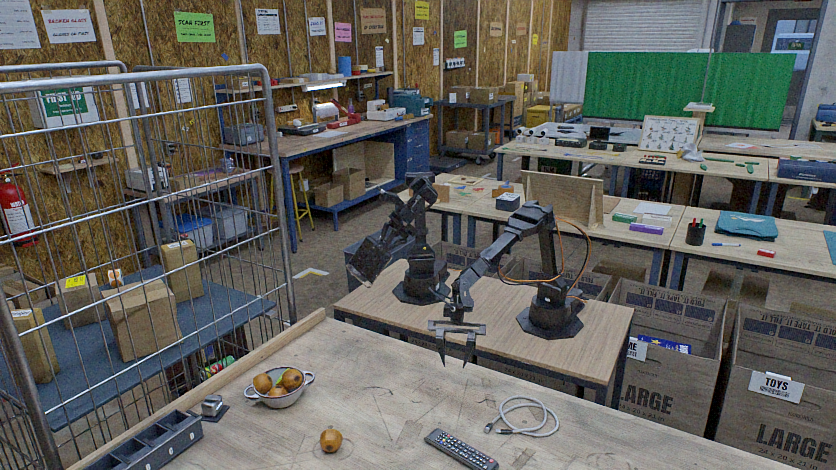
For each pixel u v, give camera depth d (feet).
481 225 17.239
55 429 4.011
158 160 13.896
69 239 12.345
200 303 5.840
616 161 14.639
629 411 7.965
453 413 4.591
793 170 12.664
